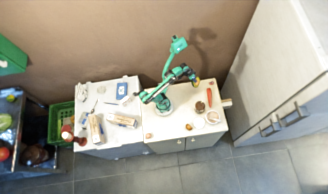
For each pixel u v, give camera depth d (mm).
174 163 2383
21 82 1844
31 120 2520
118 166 2427
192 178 2308
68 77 1871
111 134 1692
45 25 1277
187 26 1456
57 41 1422
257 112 1558
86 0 1151
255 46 1418
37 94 2092
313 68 895
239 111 1971
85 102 1817
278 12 1088
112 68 1830
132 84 1840
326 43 872
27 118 2534
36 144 2250
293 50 1013
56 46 1467
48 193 2387
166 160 2403
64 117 2331
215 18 1420
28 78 1799
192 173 2327
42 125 2483
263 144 2371
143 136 1669
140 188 2319
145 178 2352
